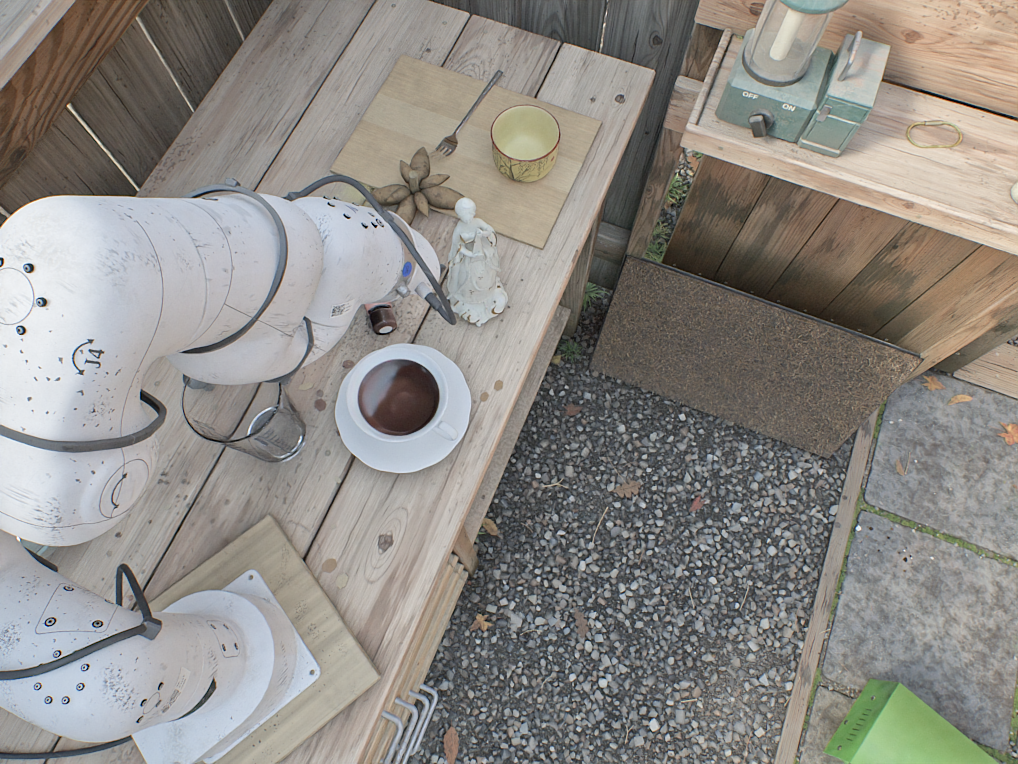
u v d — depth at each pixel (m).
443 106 0.929
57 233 0.279
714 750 1.433
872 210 1.328
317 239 0.430
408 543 0.735
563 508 1.607
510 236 0.858
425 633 1.065
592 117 0.926
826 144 0.776
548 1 1.030
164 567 0.728
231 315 0.361
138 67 0.873
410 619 0.708
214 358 0.415
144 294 0.296
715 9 0.835
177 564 0.729
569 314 1.602
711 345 1.506
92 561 0.731
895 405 1.678
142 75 0.884
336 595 0.717
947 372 1.712
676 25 0.981
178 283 0.314
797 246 1.507
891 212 0.788
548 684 1.477
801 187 1.348
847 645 1.492
